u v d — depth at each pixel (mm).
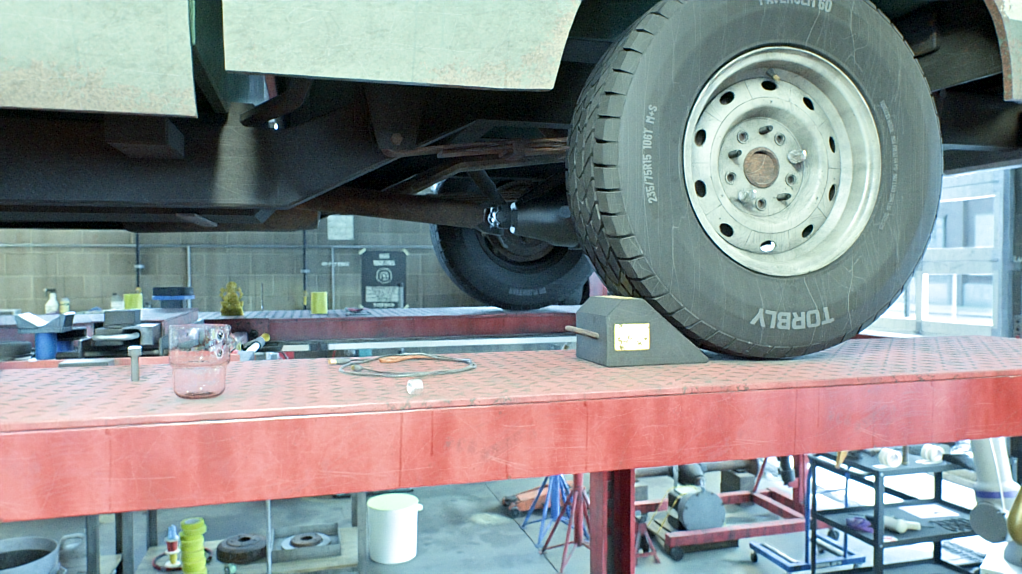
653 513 5646
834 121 1393
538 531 5270
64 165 1346
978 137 1918
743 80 1345
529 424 982
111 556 4340
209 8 1208
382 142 1409
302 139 1459
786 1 1271
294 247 6933
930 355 1390
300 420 901
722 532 4790
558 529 5309
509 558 4781
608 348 1243
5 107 993
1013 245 4965
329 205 1951
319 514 5654
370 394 987
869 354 1416
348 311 2668
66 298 6271
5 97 978
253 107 1468
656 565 4659
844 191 1400
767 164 1385
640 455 1027
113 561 4266
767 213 1383
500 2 1095
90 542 3777
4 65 955
